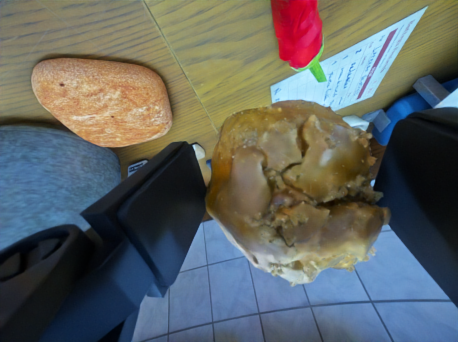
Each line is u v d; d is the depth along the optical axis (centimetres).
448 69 29.1
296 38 16.3
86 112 18.3
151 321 42.1
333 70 23.8
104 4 15.0
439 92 27.8
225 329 37.8
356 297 34.6
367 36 21.3
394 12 20.1
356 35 20.9
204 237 45.4
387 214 5.1
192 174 6.6
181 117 25.3
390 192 5.6
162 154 5.7
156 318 42.0
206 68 20.0
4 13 15.3
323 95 27.1
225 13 16.4
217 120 27.2
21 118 22.3
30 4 14.9
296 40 16.4
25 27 15.9
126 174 35.9
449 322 31.8
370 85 27.7
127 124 20.2
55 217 18.5
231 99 24.2
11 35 16.3
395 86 29.4
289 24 15.7
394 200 5.5
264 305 37.4
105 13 15.4
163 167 5.2
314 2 15.2
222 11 16.3
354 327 33.5
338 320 34.2
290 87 24.4
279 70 22.0
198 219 7.0
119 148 28.8
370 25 20.4
